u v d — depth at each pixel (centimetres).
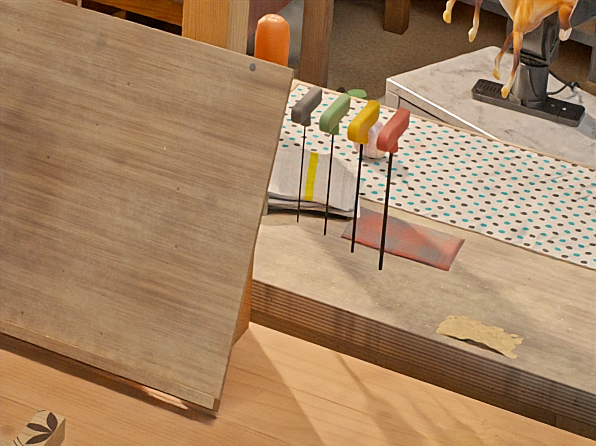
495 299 227.0
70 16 209.0
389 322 218.9
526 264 236.3
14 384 197.6
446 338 217.1
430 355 217.4
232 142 200.4
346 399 202.6
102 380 200.3
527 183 258.1
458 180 256.1
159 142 203.0
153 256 200.9
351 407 201.3
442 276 230.8
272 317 226.7
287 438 194.4
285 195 240.5
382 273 229.7
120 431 192.0
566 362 215.3
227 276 197.9
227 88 201.7
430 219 244.5
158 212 201.6
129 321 200.5
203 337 197.6
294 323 224.0
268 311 225.1
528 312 225.0
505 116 299.8
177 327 198.7
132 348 199.8
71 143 206.3
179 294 199.3
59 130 207.0
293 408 199.8
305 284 224.8
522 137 293.0
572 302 228.6
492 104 303.4
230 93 201.5
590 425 211.3
